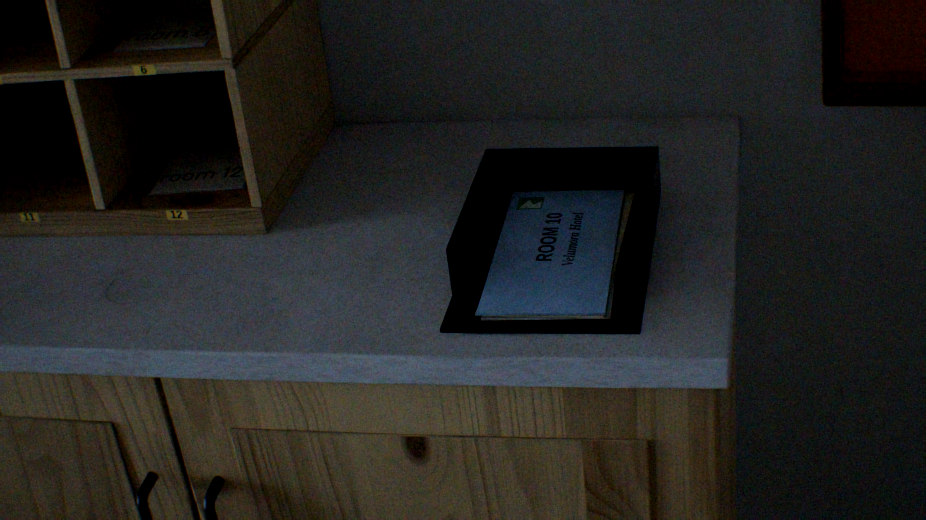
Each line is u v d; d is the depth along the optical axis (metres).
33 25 1.449
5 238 1.427
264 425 1.236
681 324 1.139
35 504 1.350
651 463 1.173
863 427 1.652
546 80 1.503
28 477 1.332
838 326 1.587
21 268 1.363
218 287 1.282
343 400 1.203
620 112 1.505
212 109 1.582
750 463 1.712
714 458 1.158
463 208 1.253
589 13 1.454
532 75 1.503
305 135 1.471
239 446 1.250
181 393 1.236
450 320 1.179
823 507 1.726
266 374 1.185
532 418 1.173
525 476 1.202
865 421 1.647
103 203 1.383
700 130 1.454
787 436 1.680
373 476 1.236
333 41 1.528
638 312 1.155
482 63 1.507
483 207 1.332
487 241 1.290
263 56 1.347
